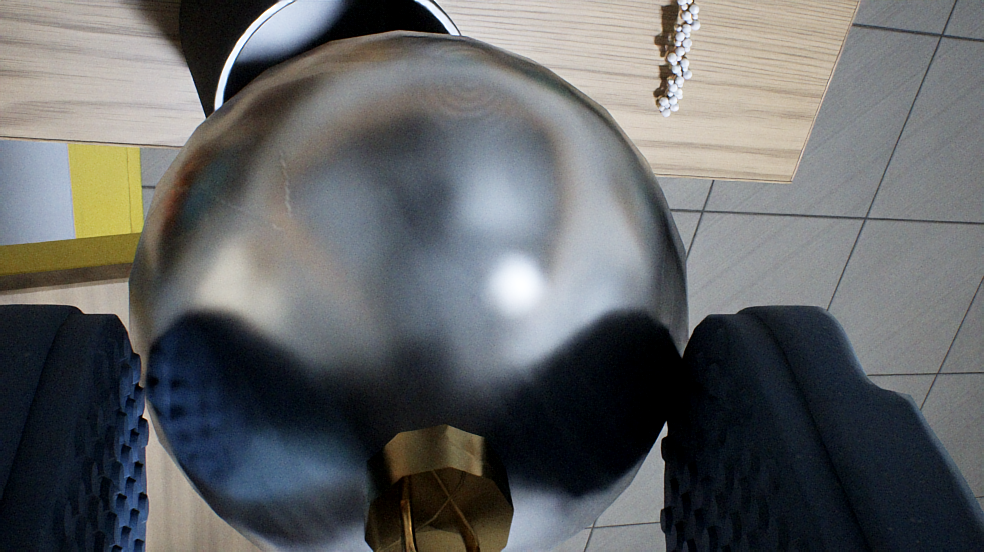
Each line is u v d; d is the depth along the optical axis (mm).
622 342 116
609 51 513
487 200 111
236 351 111
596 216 116
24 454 92
